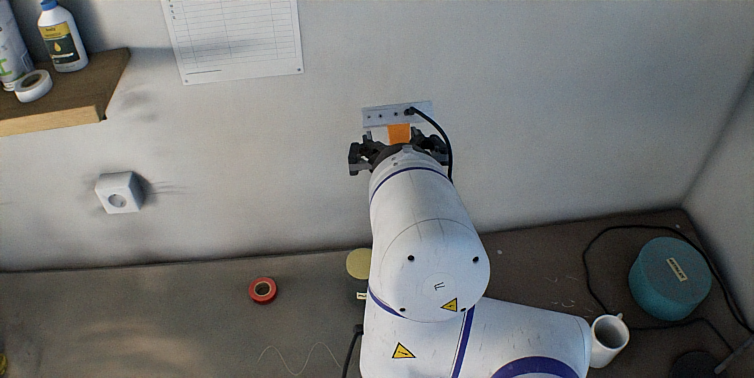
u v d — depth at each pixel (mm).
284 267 1118
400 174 521
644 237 1165
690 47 871
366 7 756
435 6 768
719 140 1078
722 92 968
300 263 1126
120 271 1101
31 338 958
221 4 717
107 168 919
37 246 1059
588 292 1060
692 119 1019
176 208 1024
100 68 699
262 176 989
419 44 816
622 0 786
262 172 982
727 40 864
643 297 1008
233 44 770
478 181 1079
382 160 607
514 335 484
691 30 841
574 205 1187
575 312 1026
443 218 435
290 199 1047
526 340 466
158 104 832
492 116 949
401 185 500
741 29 845
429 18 783
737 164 1019
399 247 419
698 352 919
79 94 652
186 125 874
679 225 1189
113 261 1130
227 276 1099
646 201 1220
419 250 410
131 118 844
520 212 1178
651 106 977
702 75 927
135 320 1011
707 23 831
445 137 580
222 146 921
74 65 689
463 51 836
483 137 986
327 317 1029
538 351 443
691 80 934
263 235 1122
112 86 676
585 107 959
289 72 823
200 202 1020
